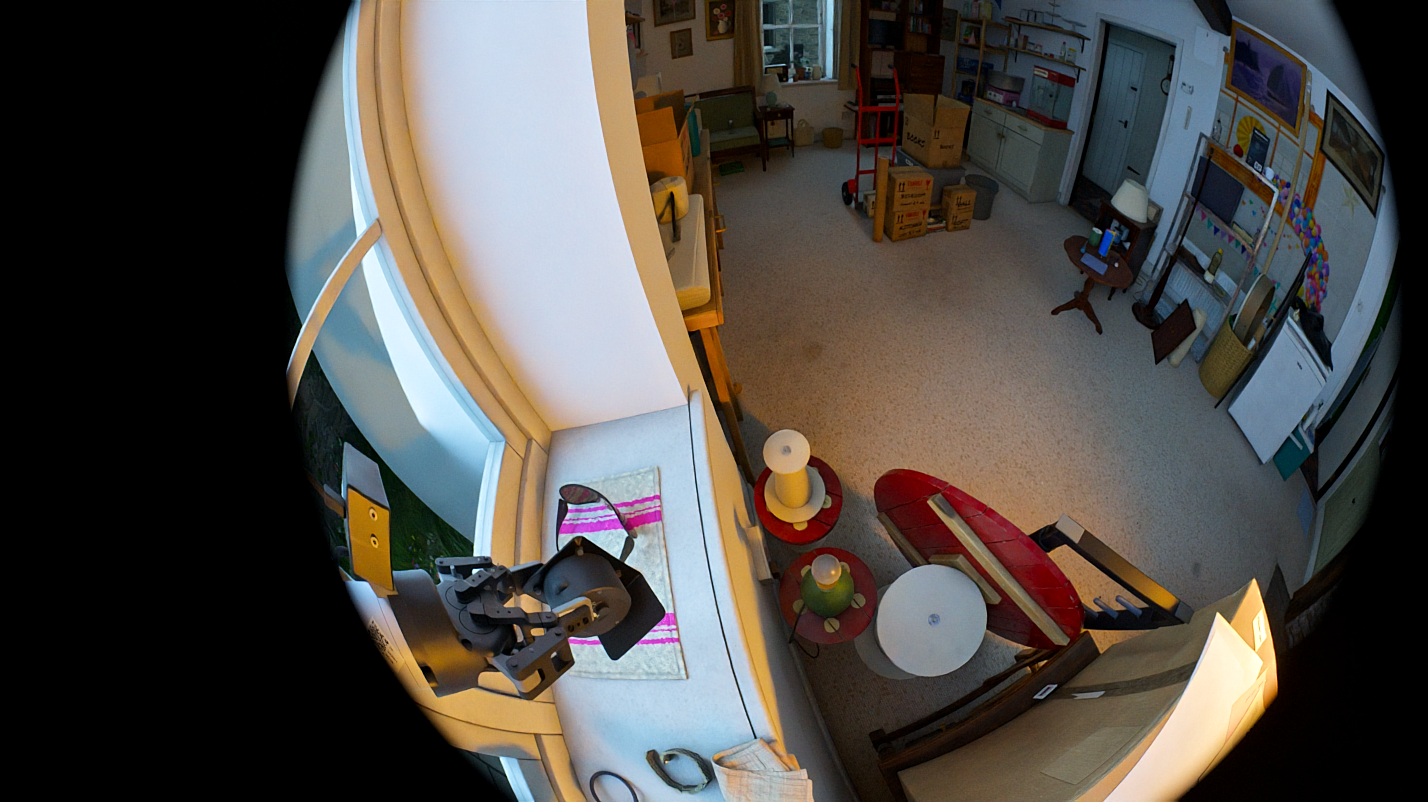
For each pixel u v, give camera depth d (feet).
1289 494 2.304
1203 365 5.417
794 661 2.507
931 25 12.985
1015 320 6.860
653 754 0.529
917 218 8.731
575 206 1.095
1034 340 6.442
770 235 8.974
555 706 0.509
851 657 2.804
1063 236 9.700
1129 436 4.675
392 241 0.491
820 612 2.227
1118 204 6.643
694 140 4.923
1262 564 1.754
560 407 1.561
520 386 1.377
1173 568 2.773
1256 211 4.286
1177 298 7.407
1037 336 6.523
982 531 2.024
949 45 14.093
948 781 0.835
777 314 6.837
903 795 0.976
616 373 1.595
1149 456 4.314
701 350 4.384
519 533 0.996
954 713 2.190
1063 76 8.684
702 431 1.773
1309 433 2.147
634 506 1.395
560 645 0.330
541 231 1.073
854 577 2.795
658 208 2.989
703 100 11.505
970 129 13.132
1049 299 7.397
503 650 0.230
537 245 1.091
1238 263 5.158
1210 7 2.848
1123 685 0.873
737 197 10.673
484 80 0.645
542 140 0.900
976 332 6.595
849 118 14.754
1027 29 10.392
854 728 2.141
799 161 13.046
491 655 0.182
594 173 1.066
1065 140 10.161
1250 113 3.648
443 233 0.809
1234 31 3.036
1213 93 4.630
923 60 12.733
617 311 1.417
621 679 0.769
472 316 1.039
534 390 1.430
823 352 6.169
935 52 13.359
